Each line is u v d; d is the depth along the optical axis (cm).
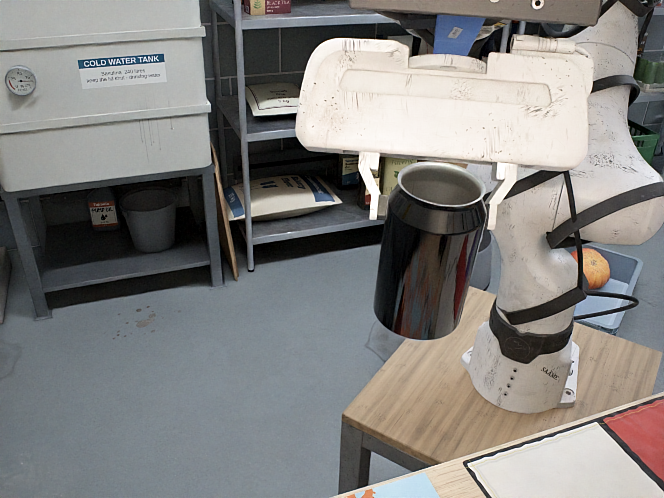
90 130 191.8
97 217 249.2
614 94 75.9
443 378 96.0
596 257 243.8
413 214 37.6
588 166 73.1
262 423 179.9
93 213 248.0
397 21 44.1
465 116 40.6
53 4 170.2
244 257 260.1
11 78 174.8
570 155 40.2
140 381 193.7
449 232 37.3
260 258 259.7
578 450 59.8
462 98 40.8
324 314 226.8
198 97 199.0
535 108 40.2
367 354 207.9
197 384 193.3
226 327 218.7
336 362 204.0
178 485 160.1
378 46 39.8
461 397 92.4
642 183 71.1
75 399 185.9
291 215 255.9
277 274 249.3
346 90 41.4
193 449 170.8
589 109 75.2
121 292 235.7
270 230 248.2
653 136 296.8
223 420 180.5
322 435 176.5
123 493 157.3
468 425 87.5
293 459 168.8
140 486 159.4
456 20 34.3
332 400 188.8
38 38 172.8
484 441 85.0
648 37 324.8
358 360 205.2
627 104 77.8
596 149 73.7
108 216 250.0
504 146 40.5
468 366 97.1
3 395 186.2
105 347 207.4
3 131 181.9
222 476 163.1
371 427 86.9
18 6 167.3
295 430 177.9
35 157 189.8
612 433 61.8
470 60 39.4
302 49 261.7
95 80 184.7
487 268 237.5
